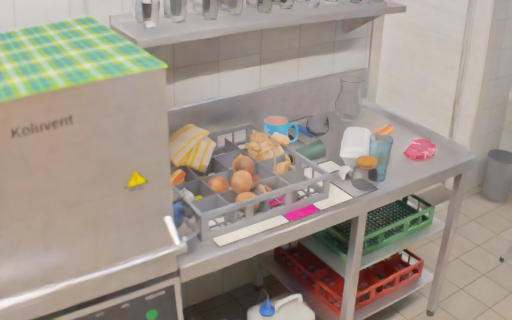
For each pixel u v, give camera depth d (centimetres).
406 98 402.2
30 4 171.7
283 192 187.0
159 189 145.8
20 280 128.5
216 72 230.2
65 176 127.3
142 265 141.5
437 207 367.6
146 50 195.2
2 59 135.4
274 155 205.6
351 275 216.4
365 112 274.8
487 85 356.5
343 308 226.0
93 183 132.8
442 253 257.0
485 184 379.5
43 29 162.2
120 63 133.9
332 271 260.2
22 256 126.8
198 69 224.3
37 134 118.9
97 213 136.6
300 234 186.1
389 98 415.8
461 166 231.6
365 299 252.1
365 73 278.2
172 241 149.5
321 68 264.3
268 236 177.6
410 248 325.6
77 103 122.6
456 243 331.8
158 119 137.8
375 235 231.0
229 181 203.8
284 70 251.5
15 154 117.0
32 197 123.5
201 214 170.0
